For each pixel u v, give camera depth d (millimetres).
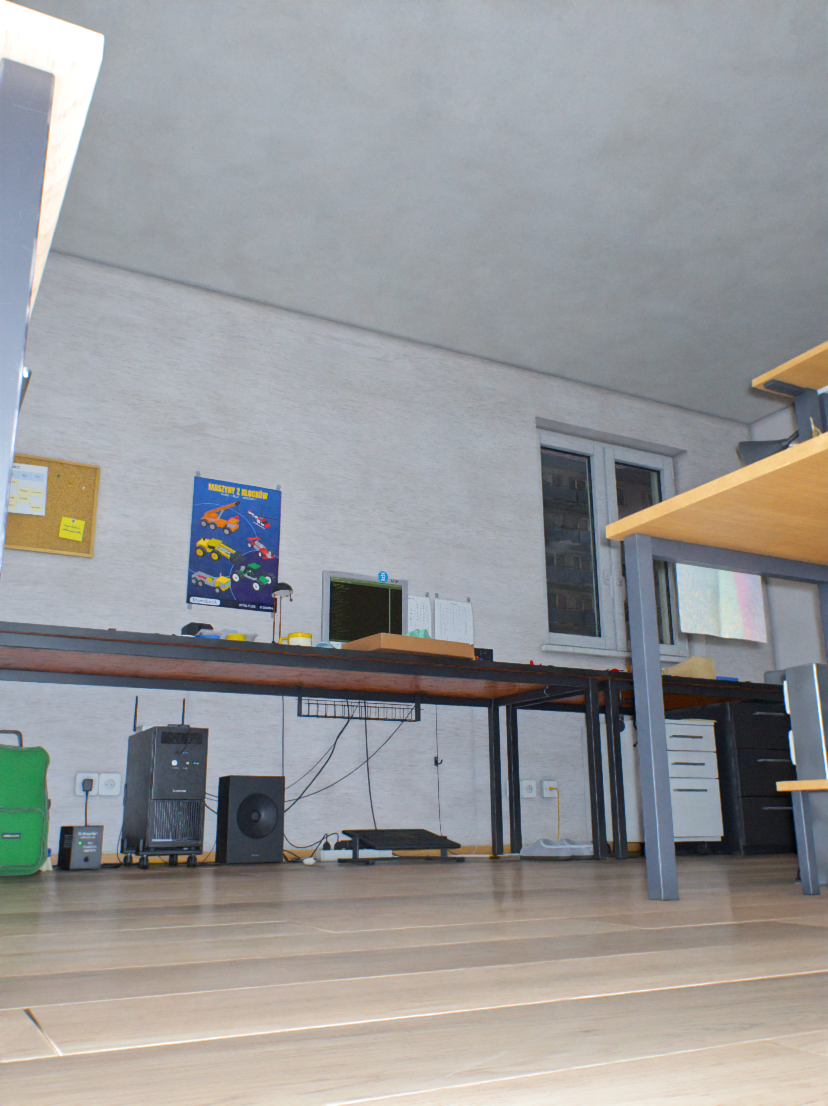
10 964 1021
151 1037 662
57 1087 538
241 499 4294
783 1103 495
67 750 3703
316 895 1980
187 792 3338
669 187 3773
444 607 4650
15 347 689
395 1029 682
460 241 4112
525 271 4340
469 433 4988
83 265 4211
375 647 3406
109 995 828
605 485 5517
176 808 3635
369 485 4627
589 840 4328
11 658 3359
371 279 4393
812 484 1689
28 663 3464
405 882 2398
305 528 4411
